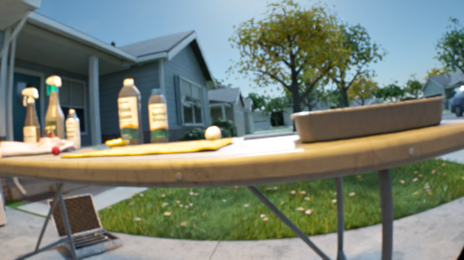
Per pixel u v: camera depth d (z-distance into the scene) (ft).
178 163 1.106
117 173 1.179
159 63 21.083
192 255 4.896
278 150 1.069
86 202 6.225
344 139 1.136
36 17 10.228
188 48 28.834
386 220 1.070
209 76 34.364
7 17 8.364
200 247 5.290
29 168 1.374
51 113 3.102
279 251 4.592
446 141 0.763
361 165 0.893
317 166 0.945
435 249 2.542
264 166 1.003
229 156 1.072
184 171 1.090
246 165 1.022
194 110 28.592
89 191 11.789
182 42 23.642
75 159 1.408
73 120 2.969
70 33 12.874
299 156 0.971
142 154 1.462
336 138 1.138
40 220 6.841
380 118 1.052
